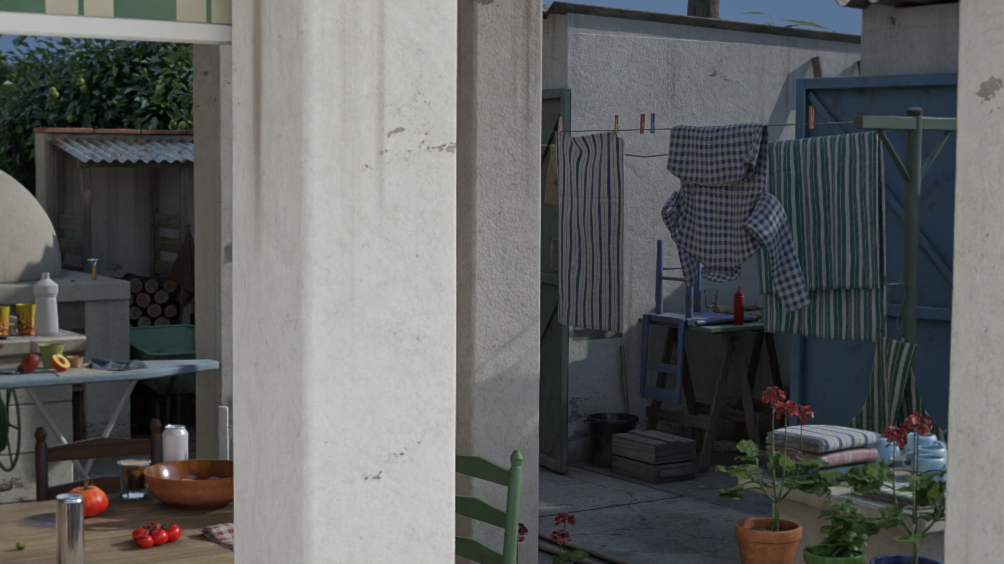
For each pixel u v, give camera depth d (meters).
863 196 5.500
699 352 9.163
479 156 4.656
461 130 4.694
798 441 4.190
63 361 5.761
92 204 10.130
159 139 10.331
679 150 5.667
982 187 3.132
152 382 8.843
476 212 4.663
